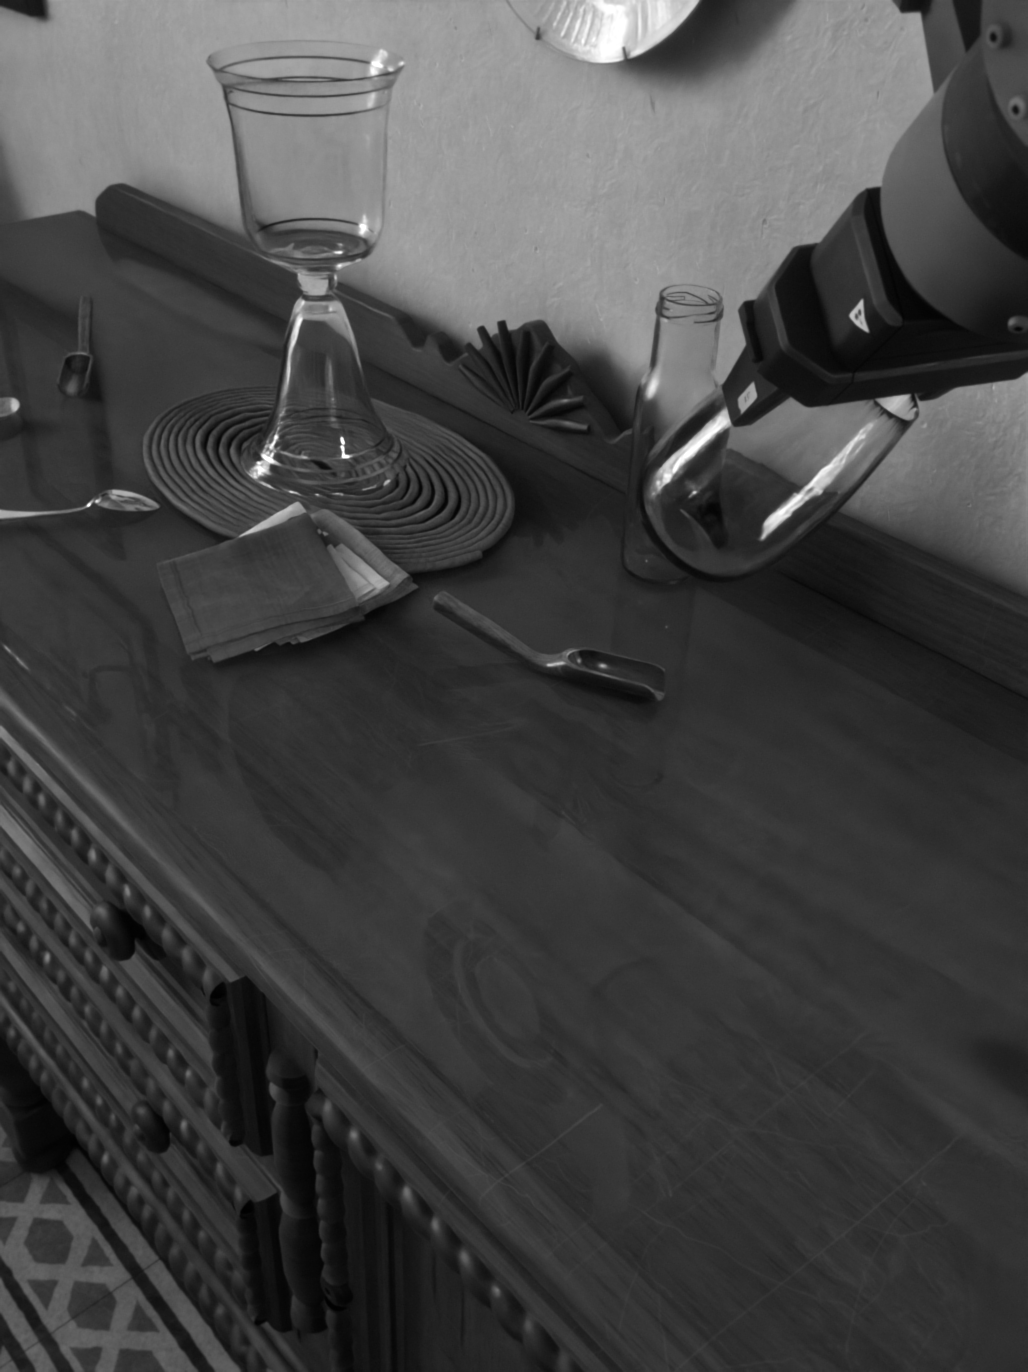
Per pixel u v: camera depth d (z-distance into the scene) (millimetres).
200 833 701
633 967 635
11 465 1033
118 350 1226
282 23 1199
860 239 452
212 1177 849
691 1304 499
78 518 969
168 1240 1011
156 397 1144
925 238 415
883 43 782
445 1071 582
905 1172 549
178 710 786
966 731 795
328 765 750
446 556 918
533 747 769
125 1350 1390
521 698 807
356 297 1199
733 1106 572
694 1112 569
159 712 784
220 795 726
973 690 830
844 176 833
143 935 859
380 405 1114
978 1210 535
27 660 823
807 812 730
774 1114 569
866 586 883
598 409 1026
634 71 925
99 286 1360
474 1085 577
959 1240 524
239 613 844
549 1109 568
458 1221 601
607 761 761
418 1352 758
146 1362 1380
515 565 935
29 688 799
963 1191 542
